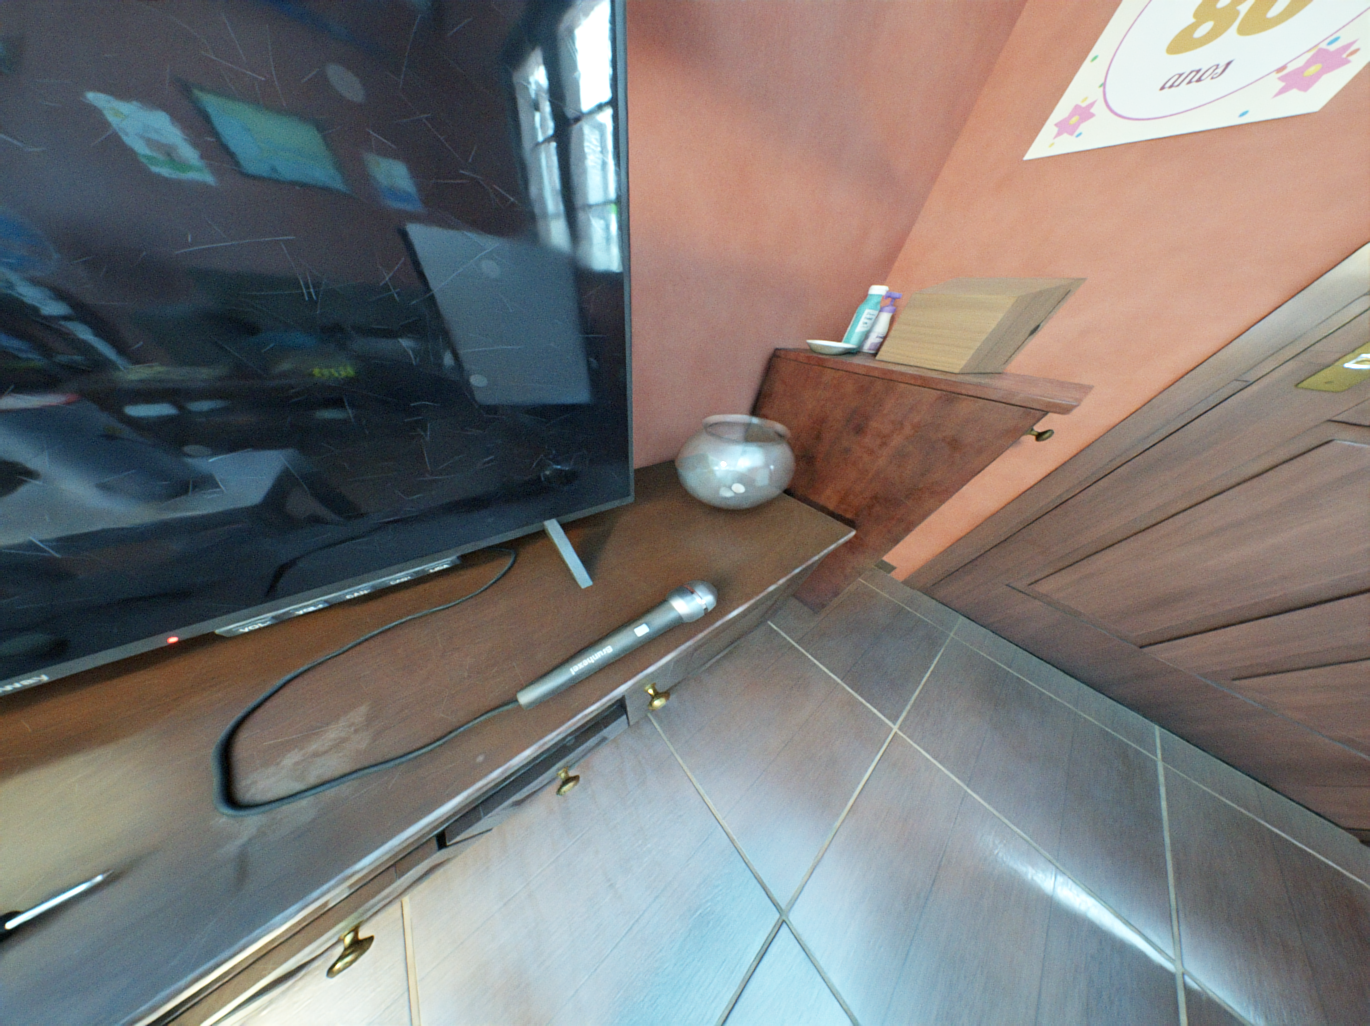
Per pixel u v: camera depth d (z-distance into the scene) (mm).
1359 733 550
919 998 414
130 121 116
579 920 442
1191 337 507
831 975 423
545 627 329
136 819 194
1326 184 397
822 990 412
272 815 200
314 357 181
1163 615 664
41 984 148
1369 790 565
